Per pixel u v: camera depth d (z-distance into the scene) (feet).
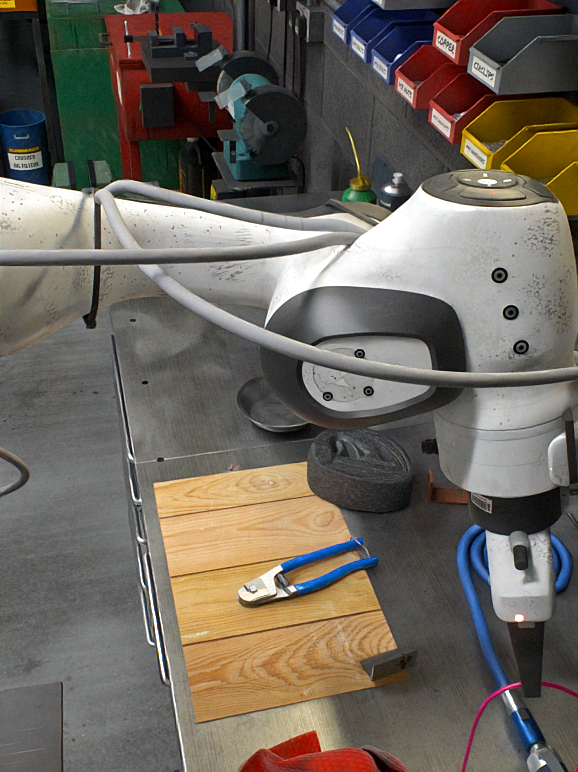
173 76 8.511
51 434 9.254
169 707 6.685
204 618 3.696
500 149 4.071
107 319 11.119
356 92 7.677
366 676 3.490
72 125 12.337
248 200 7.102
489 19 4.225
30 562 7.813
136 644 7.141
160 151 12.865
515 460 1.631
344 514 4.230
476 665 3.554
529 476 1.646
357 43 5.711
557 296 1.512
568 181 3.736
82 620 7.318
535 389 1.581
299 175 9.958
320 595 3.815
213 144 15.464
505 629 3.704
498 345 1.527
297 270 1.652
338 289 1.526
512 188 1.489
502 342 1.523
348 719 3.338
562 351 1.569
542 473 1.647
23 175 13.595
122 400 5.305
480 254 1.468
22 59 13.948
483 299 1.496
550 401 1.595
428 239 1.493
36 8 12.217
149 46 8.757
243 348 5.363
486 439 1.627
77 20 11.566
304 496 4.315
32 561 7.823
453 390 1.559
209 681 3.449
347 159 8.150
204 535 4.082
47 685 3.667
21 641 7.129
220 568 3.922
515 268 1.470
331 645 3.605
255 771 3.097
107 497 8.513
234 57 7.713
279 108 7.043
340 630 3.667
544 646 3.640
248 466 4.489
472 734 2.218
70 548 7.963
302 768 2.965
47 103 13.034
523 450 1.620
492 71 3.980
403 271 1.514
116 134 12.562
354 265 1.543
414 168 6.595
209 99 7.843
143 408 4.851
